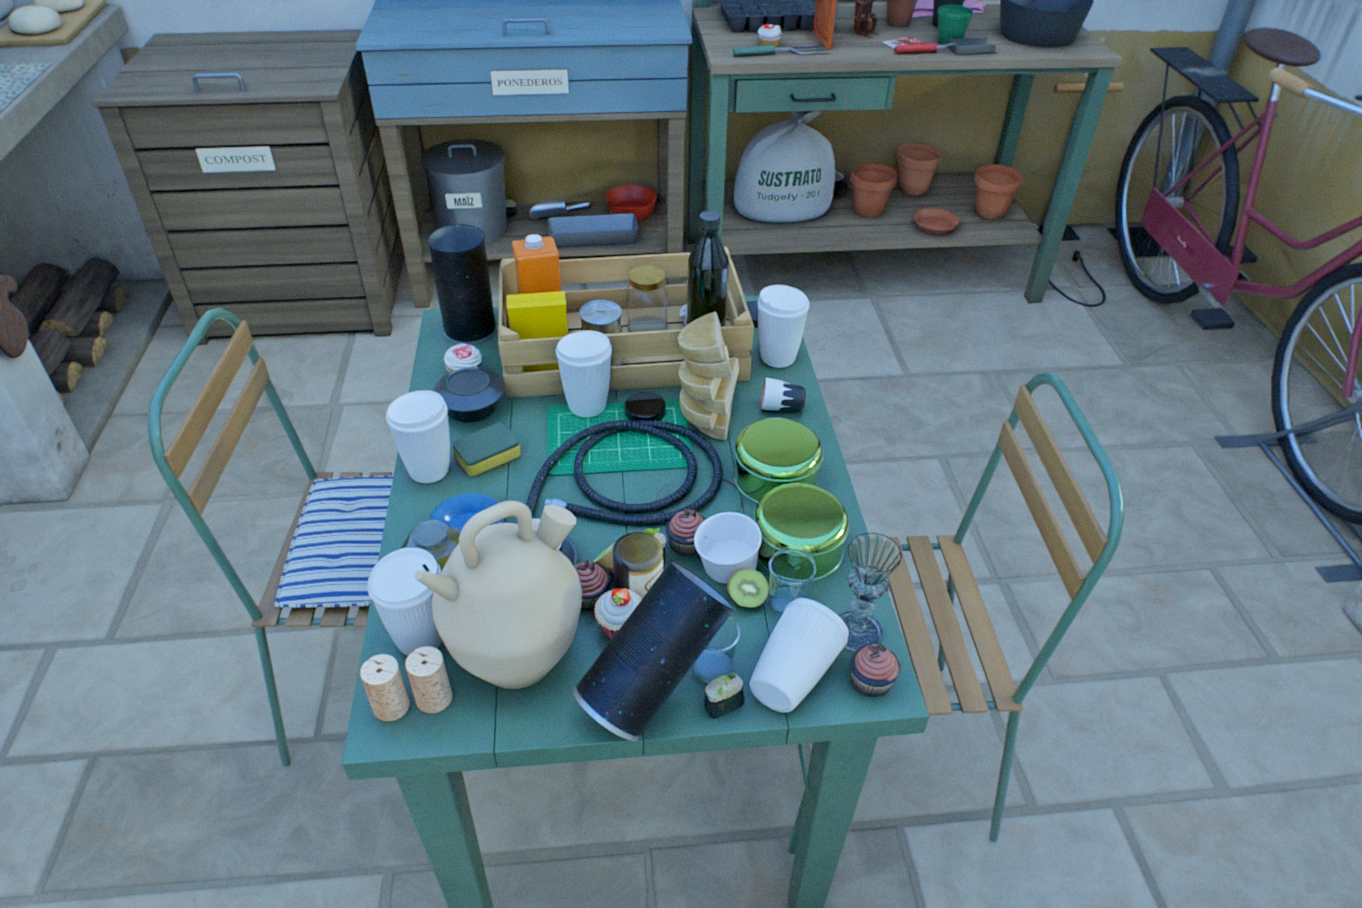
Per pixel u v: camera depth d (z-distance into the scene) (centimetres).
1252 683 217.4
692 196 346.9
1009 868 184.6
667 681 114.6
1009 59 273.6
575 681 126.4
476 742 119.4
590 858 184.8
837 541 136.9
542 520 117.0
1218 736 207.1
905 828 190.5
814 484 152.3
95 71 282.0
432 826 137.2
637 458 158.6
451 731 120.5
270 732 203.8
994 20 299.1
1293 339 265.6
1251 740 206.4
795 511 140.0
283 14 297.4
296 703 209.2
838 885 181.7
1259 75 322.2
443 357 179.0
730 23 285.9
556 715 122.5
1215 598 236.1
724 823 190.7
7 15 278.8
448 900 154.3
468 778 196.8
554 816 191.1
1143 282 337.6
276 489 258.7
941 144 349.6
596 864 183.9
